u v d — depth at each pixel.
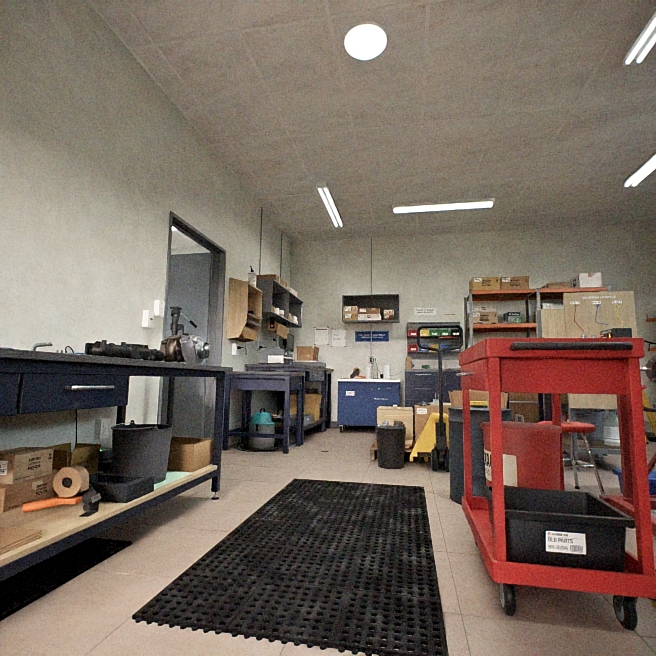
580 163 4.353
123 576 1.521
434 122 3.698
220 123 3.769
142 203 3.073
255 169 4.584
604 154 4.176
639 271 5.887
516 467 1.653
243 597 1.373
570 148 4.079
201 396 4.238
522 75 3.124
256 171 4.628
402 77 3.164
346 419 5.841
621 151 4.117
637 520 1.213
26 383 1.265
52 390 1.357
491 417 1.312
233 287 4.536
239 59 3.012
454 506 2.447
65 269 2.377
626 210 5.502
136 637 1.165
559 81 3.180
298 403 4.644
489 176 4.656
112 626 1.214
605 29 2.709
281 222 6.112
